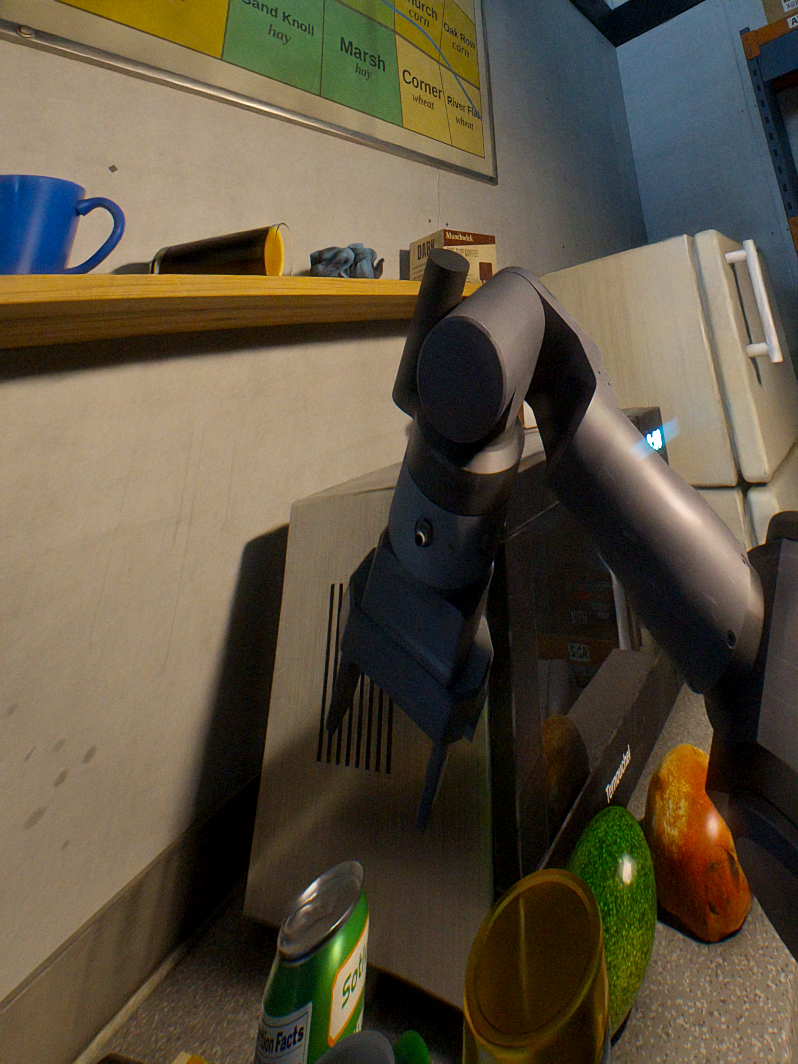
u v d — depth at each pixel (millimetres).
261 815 640
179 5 842
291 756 634
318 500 700
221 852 680
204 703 697
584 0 2440
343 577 646
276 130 932
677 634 317
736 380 952
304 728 632
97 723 628
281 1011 397
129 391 692
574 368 393
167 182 776
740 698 309
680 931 516
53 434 637
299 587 684
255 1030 546
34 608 606
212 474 741
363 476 798
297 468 831
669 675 746
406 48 1264
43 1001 577
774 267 2101
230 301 637
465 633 365
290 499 814
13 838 582
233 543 746
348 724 598
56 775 604
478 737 512
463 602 367
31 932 585
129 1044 584
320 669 637
